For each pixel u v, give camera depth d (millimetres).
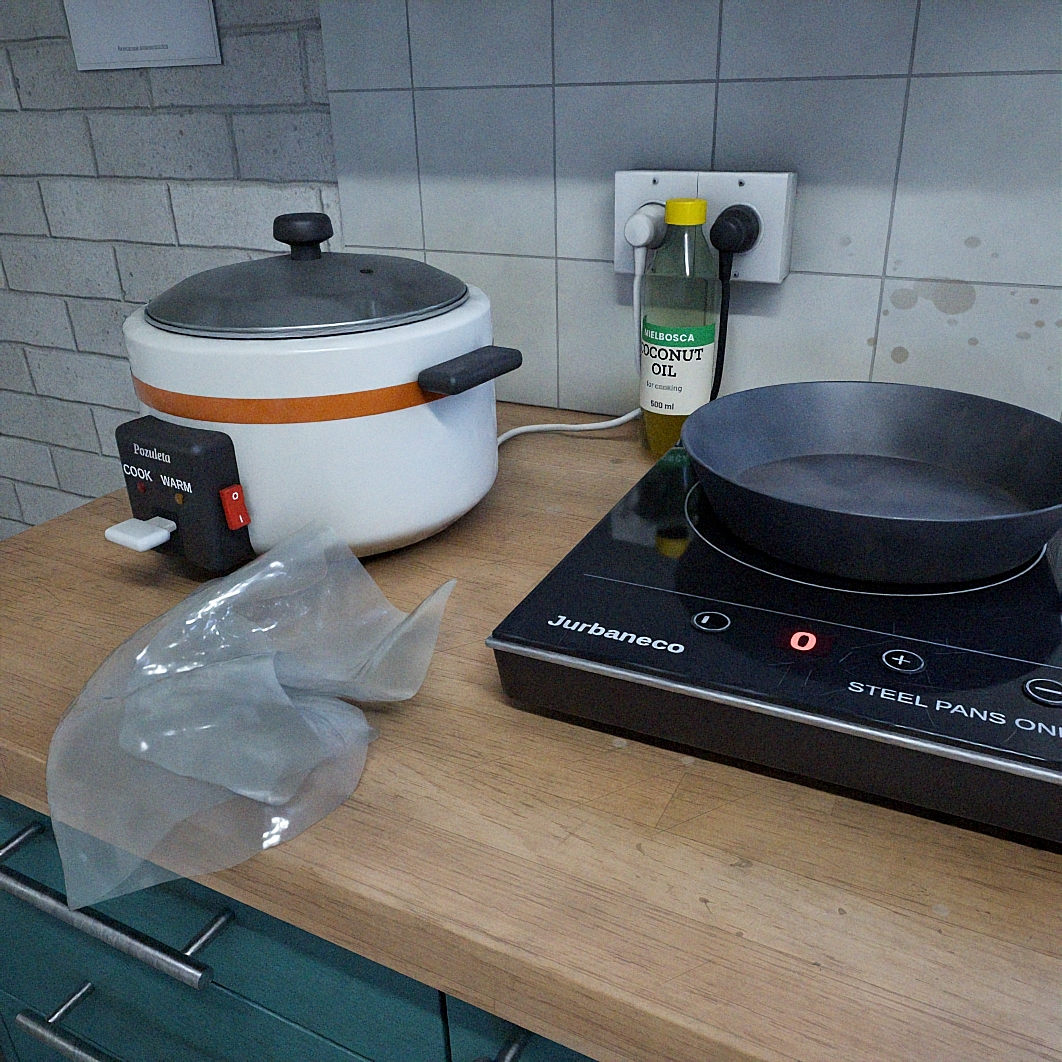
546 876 401
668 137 817
